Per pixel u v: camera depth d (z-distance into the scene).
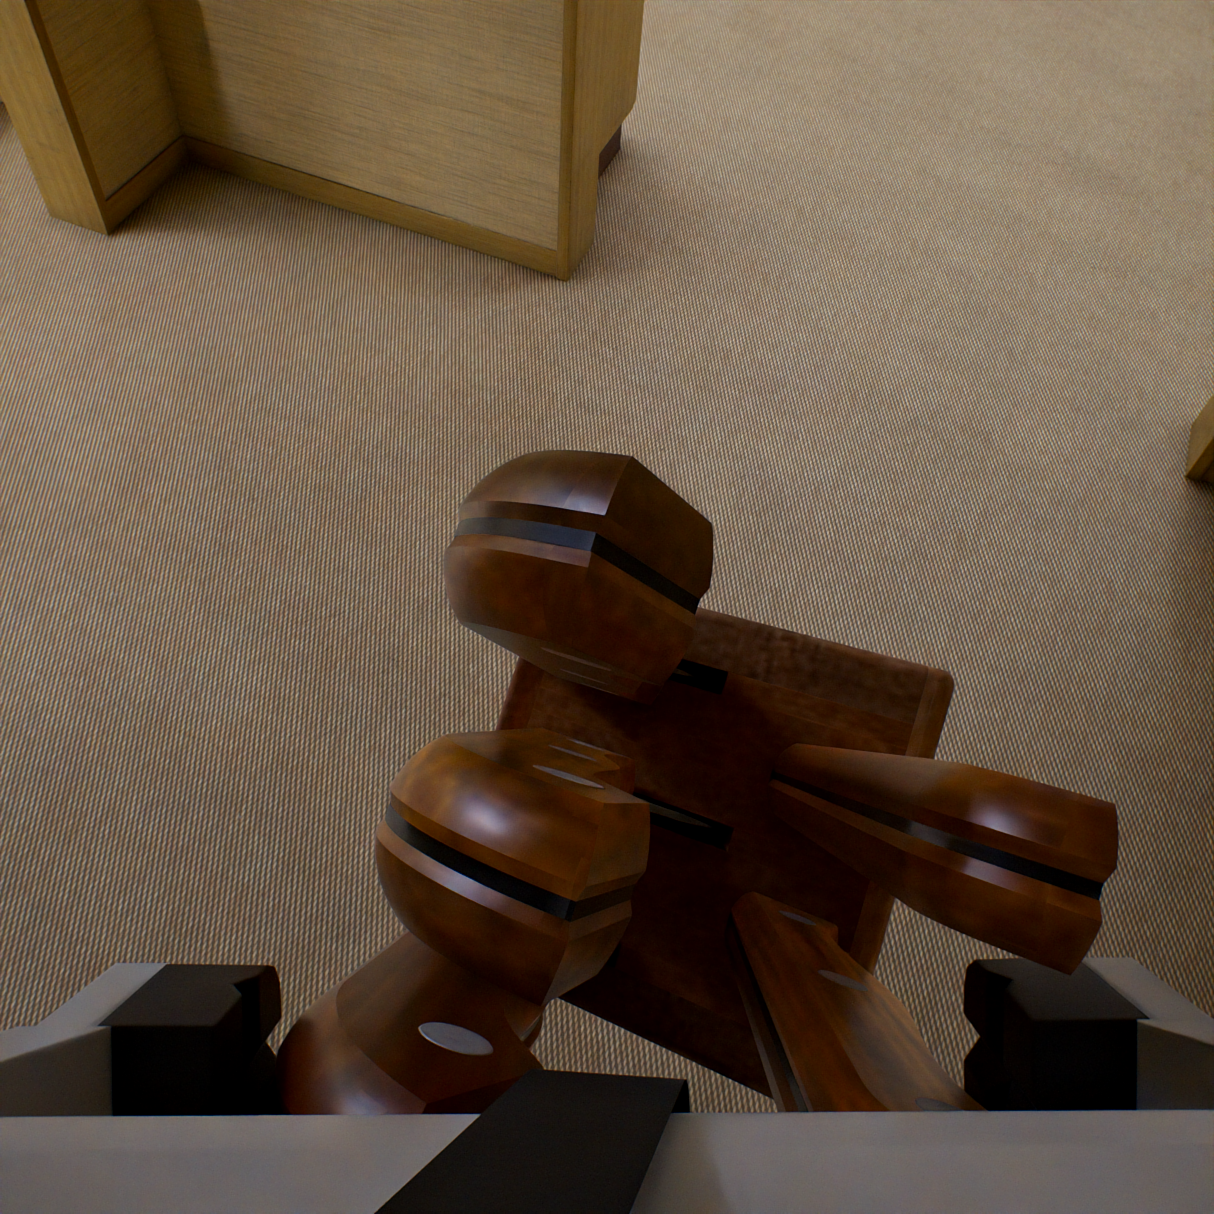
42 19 1.866
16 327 2.021
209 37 2.090
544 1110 0.052
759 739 0.194
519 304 2.144
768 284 2.226
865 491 1.915
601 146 2.310
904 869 0.091
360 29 1.952
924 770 0.097
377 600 1.719
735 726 0.196
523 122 1.967
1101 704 1.689
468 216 2.174
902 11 2.917
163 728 1.568
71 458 1.848
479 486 0.098
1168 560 1.866
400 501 1.838
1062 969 0.079
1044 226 2.398
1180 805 1.597
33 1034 0.087
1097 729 1.663
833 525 1.865
